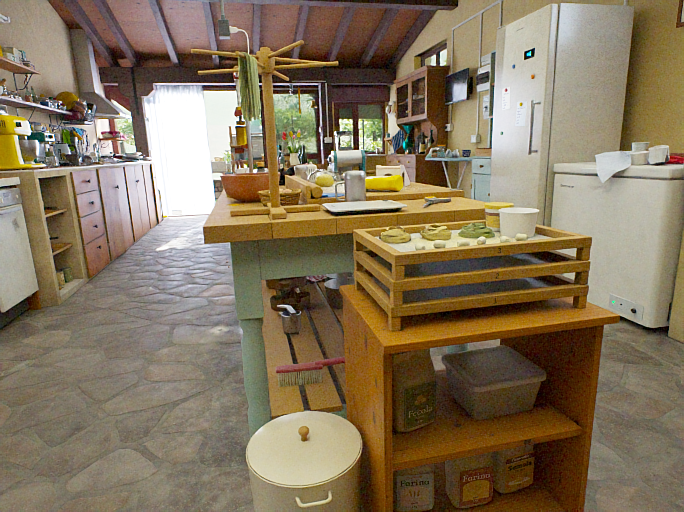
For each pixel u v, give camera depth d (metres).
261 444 1.030
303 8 5.310
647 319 2.244
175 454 1.472
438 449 0.959
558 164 2.784
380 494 0.954
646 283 2.231
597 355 0.962
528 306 0.980
